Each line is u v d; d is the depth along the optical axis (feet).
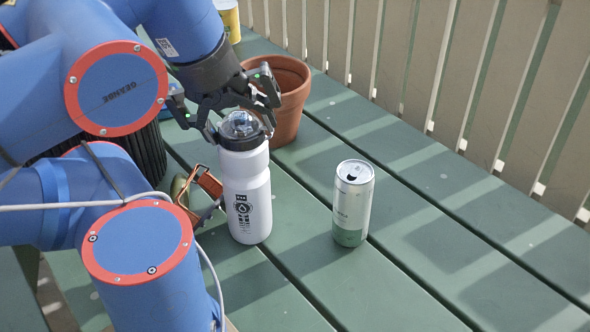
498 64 4.194
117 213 1.814
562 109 3.903
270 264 2.508
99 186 1.937
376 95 5.624
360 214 2.383
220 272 2.479
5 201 1.741
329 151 3.173
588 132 3.812
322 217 2.742
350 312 2.287
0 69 1.139
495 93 4.339
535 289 2.353
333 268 2.478
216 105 2.029
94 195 1.908
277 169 3.056
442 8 4.410
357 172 2.319
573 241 2.565
